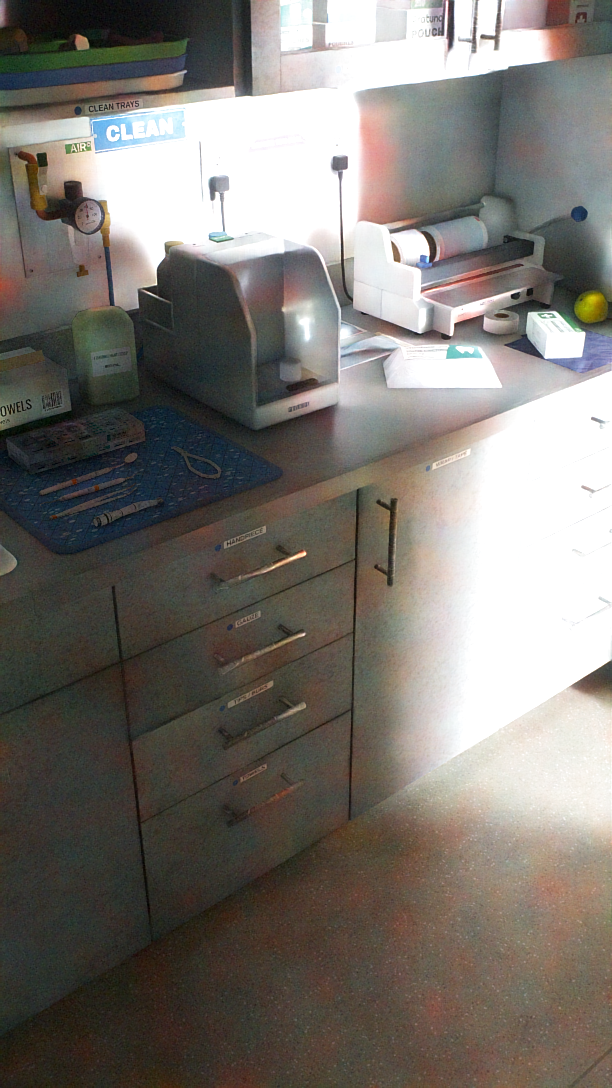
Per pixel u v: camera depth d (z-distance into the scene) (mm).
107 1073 1803
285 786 1973
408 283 2188
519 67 2409
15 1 1689
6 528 1545
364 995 1932
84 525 1543
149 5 1756
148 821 1770
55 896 1699
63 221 1869
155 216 2022
